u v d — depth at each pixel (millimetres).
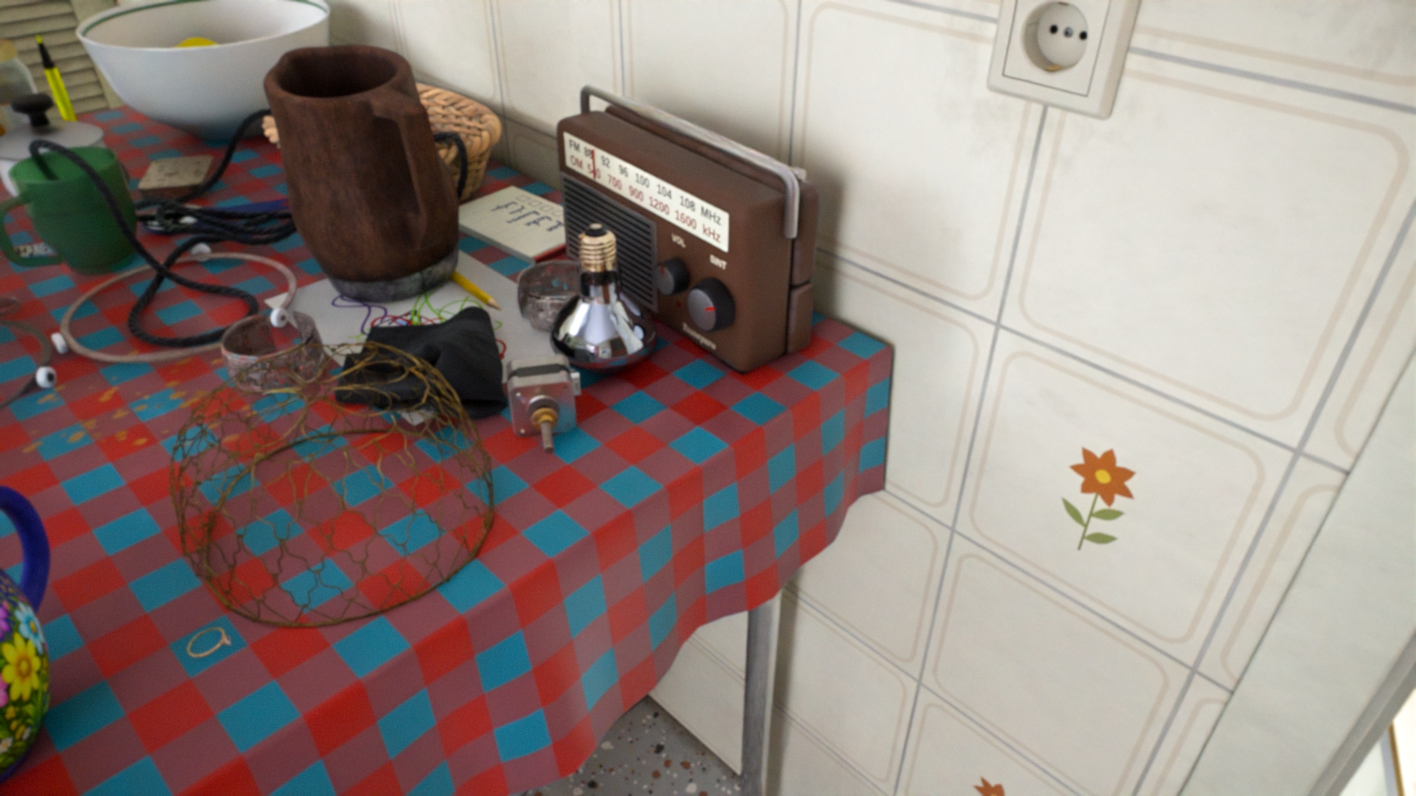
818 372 704
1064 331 632
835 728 1040
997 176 621
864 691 971
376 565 540
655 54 806
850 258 742
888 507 830
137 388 681
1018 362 669
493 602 520
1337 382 522
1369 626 554
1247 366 554
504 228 883
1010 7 559
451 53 1036
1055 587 730
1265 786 652
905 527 825
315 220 727
